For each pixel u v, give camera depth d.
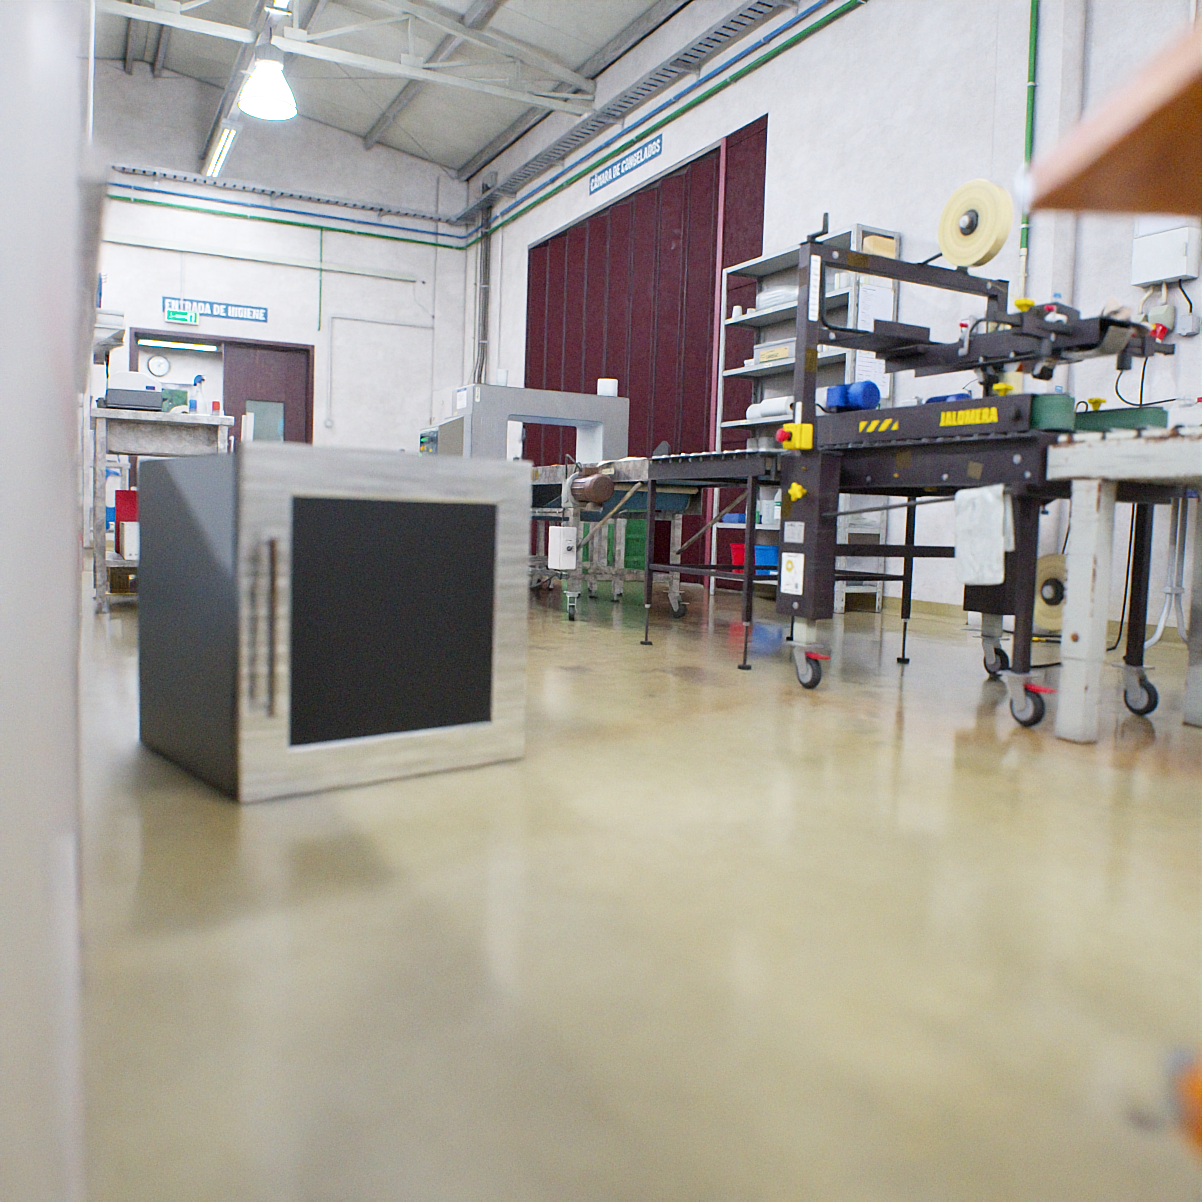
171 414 4.506
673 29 7.966
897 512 5.831
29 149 0.195
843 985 1.087
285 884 1.325
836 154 6.270
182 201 10.726
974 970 1.131
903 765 2.116
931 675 3.440
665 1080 0.889
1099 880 1.439
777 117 6.794
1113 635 4.762
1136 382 4.653
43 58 0.195
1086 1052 0.953
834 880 1.413
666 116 7.953
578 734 2.319
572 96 9.075
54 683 0.205
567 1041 0.951
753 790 1.880
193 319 10.830
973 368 2.978
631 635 4.338
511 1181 0.743
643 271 8.564
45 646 0.204
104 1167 0.736
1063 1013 1.032
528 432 10.647
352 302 11.643
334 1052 0.915
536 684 2.990
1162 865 1.511
